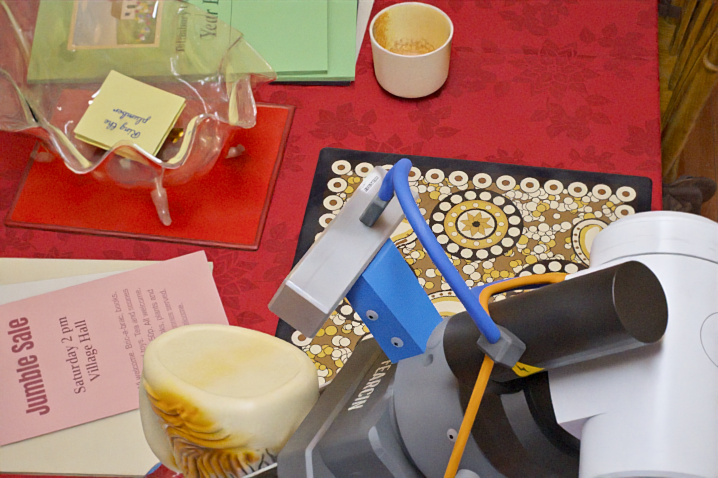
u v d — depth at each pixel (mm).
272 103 1602
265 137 1565
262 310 1428
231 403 820
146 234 1485
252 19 1656
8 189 1533
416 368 740
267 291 1442
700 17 1942
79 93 1612
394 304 734
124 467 1318
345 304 1426
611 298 627
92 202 1513
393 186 717
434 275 1445
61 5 1678
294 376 844
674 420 644
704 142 2590
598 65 1627
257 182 1526
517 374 677
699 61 1807
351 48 1632
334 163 1539
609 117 1578
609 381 662
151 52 1627
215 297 1431
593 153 1546
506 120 1578
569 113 1583
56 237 1491
